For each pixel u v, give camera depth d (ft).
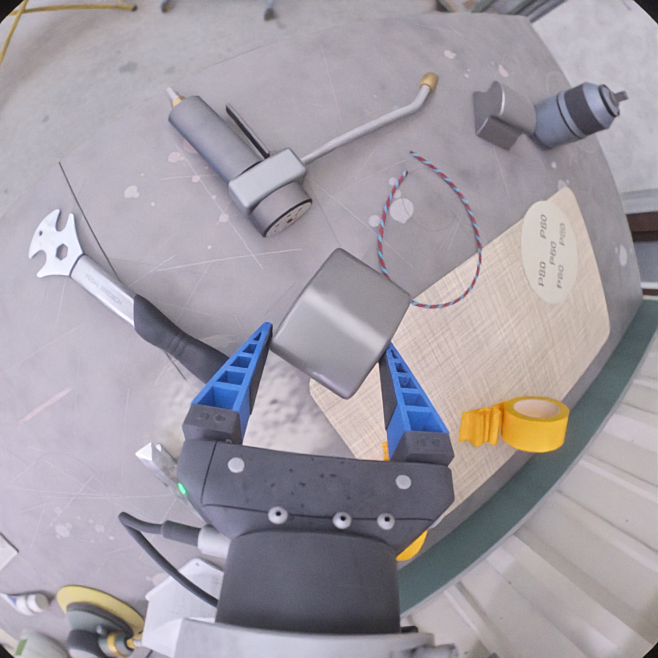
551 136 1.031
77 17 2.257
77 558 0.833
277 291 0.936
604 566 0.760
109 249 0.783
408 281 1.043
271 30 3.247
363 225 0.978
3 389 0.711
